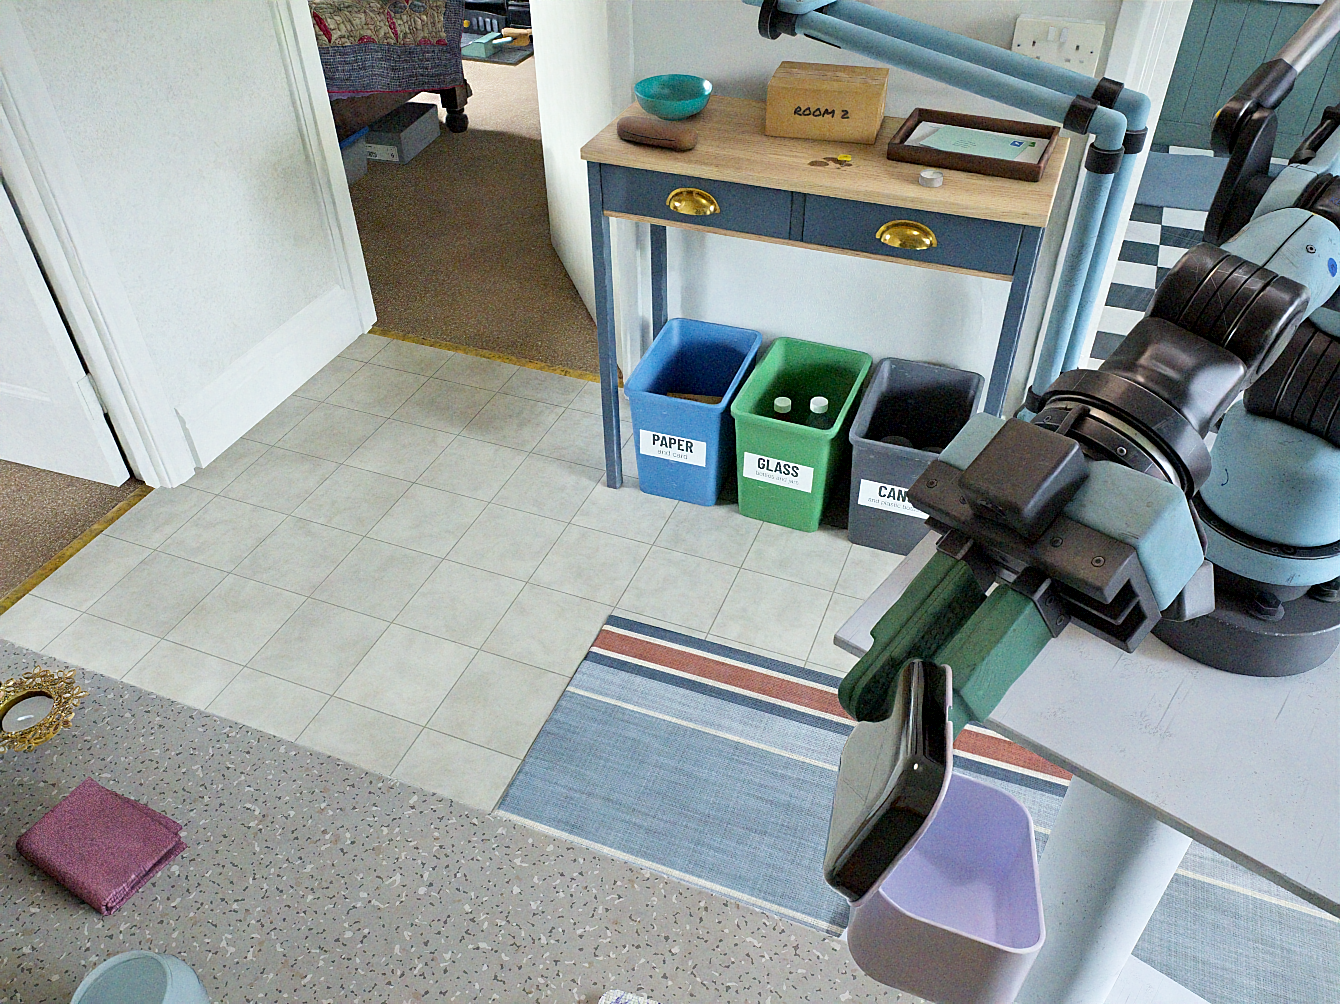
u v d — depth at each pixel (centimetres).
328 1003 63.3
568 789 180.0
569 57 259.6
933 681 37.4
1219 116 48.2
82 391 228.9
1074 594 39.8
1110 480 39.2
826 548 225.9
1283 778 71.0
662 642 205.4
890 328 230.7
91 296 213.2
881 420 238.3
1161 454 39.8
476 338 294.3
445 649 205.4
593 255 205.3
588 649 204.8
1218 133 48.4
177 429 240.8
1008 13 184.9
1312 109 366.9
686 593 216.1
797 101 188.4
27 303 214.7
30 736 76.4
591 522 233.6
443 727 190.9
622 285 249.4
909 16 191.2
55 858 69.3
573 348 289.5
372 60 342.2
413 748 187.5
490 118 423.8
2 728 78.8
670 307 249.2
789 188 180.1
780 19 78.9
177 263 231.8
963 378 225.6
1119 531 37.8
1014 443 39.7
